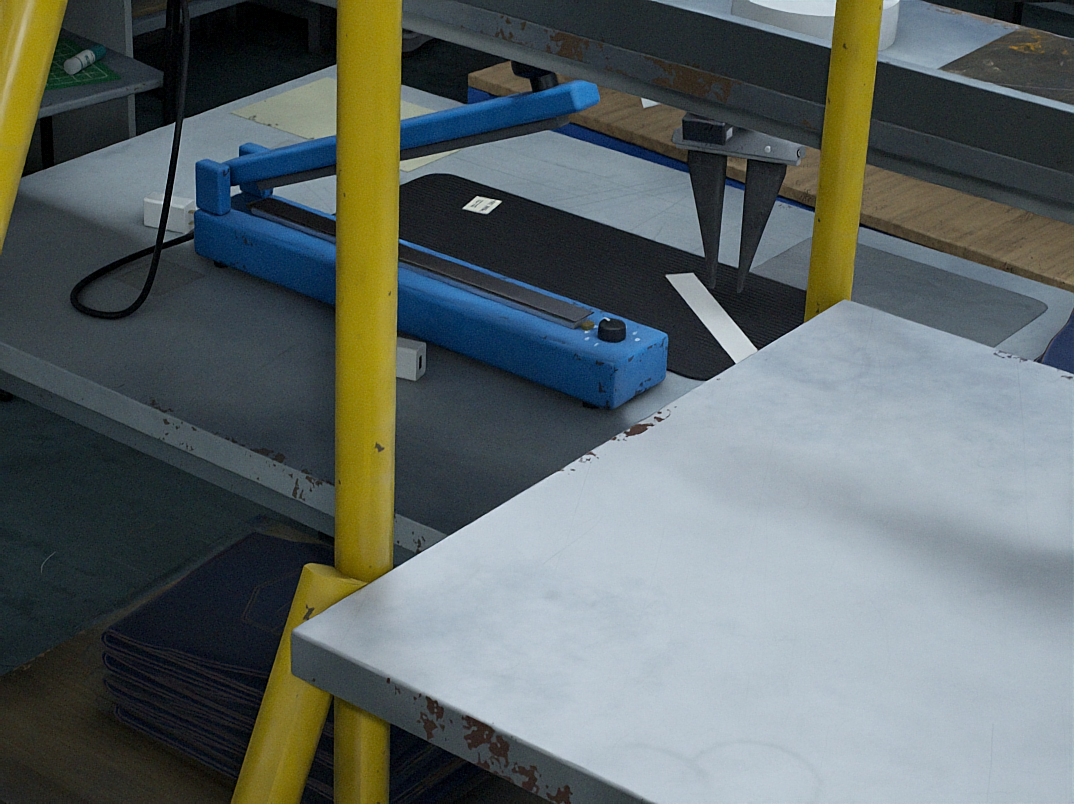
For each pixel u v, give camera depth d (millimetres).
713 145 2288
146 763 2659
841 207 1439
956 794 1016
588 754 1031
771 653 1107
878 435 1303
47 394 2309
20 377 2262
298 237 2373
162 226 2392
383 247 1082
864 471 1266
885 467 1271
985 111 1542
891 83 1577
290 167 2355
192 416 2148
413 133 2240
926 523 1220
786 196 2719
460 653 1096
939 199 2694
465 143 2218
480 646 1102
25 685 2783
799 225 2596
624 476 1250
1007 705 1077
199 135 2757
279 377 2223
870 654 1110
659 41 1680
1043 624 1139
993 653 1115
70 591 3385
